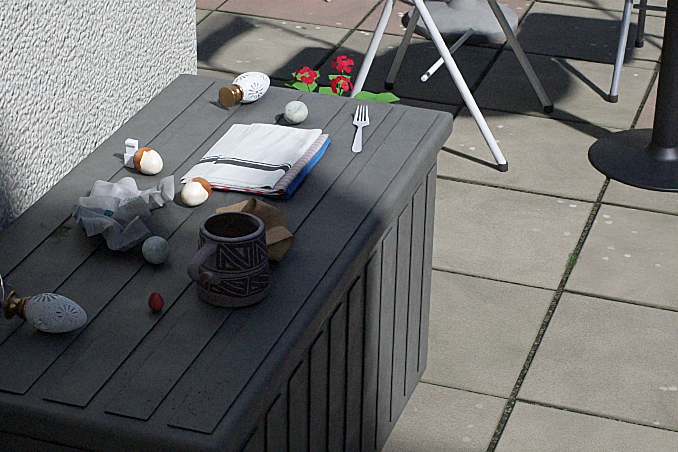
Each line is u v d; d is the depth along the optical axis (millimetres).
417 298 3064
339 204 2668
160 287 2414
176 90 3080
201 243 2351
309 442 2521
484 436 3081
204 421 2107
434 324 3444
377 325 2822
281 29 4985
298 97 3062
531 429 3107
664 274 3656
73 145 2839
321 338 2487
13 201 2661
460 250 3741
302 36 4935
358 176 2763
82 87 2836
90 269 2465
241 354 2253
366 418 2837
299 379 2410
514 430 3103
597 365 3313
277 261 2486
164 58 3158
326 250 2527
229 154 2792
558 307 3518
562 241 3791
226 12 5122
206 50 4817
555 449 3050
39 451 2164
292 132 2871
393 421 3057
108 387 2179
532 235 3815
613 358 3338
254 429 2256
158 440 2081
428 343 3375
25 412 2131
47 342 2271
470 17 4958
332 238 2562
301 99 3061
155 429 2094
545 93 4443
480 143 4266
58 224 2586
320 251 2523
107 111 2950
